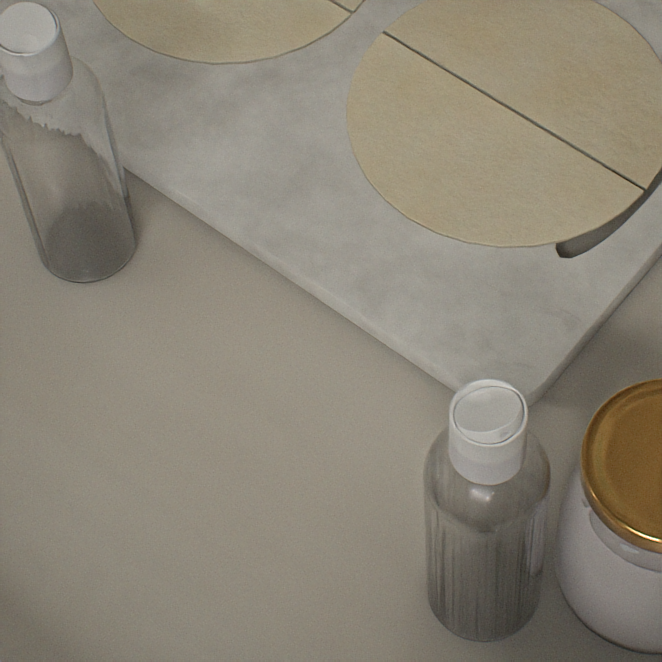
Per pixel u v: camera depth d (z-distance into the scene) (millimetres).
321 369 697
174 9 775
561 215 715
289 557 657
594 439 585
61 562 658
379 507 666
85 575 655
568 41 760
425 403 688
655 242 710
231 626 644
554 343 688
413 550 657
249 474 674
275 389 693
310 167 733
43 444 683
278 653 638
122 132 744
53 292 718
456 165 729
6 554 660
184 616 646
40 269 723
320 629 642
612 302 697
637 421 588
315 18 770
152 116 748
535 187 722
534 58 756
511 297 699
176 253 726
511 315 694
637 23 767
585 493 581
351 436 681
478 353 686
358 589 650
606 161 728
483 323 693
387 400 689
